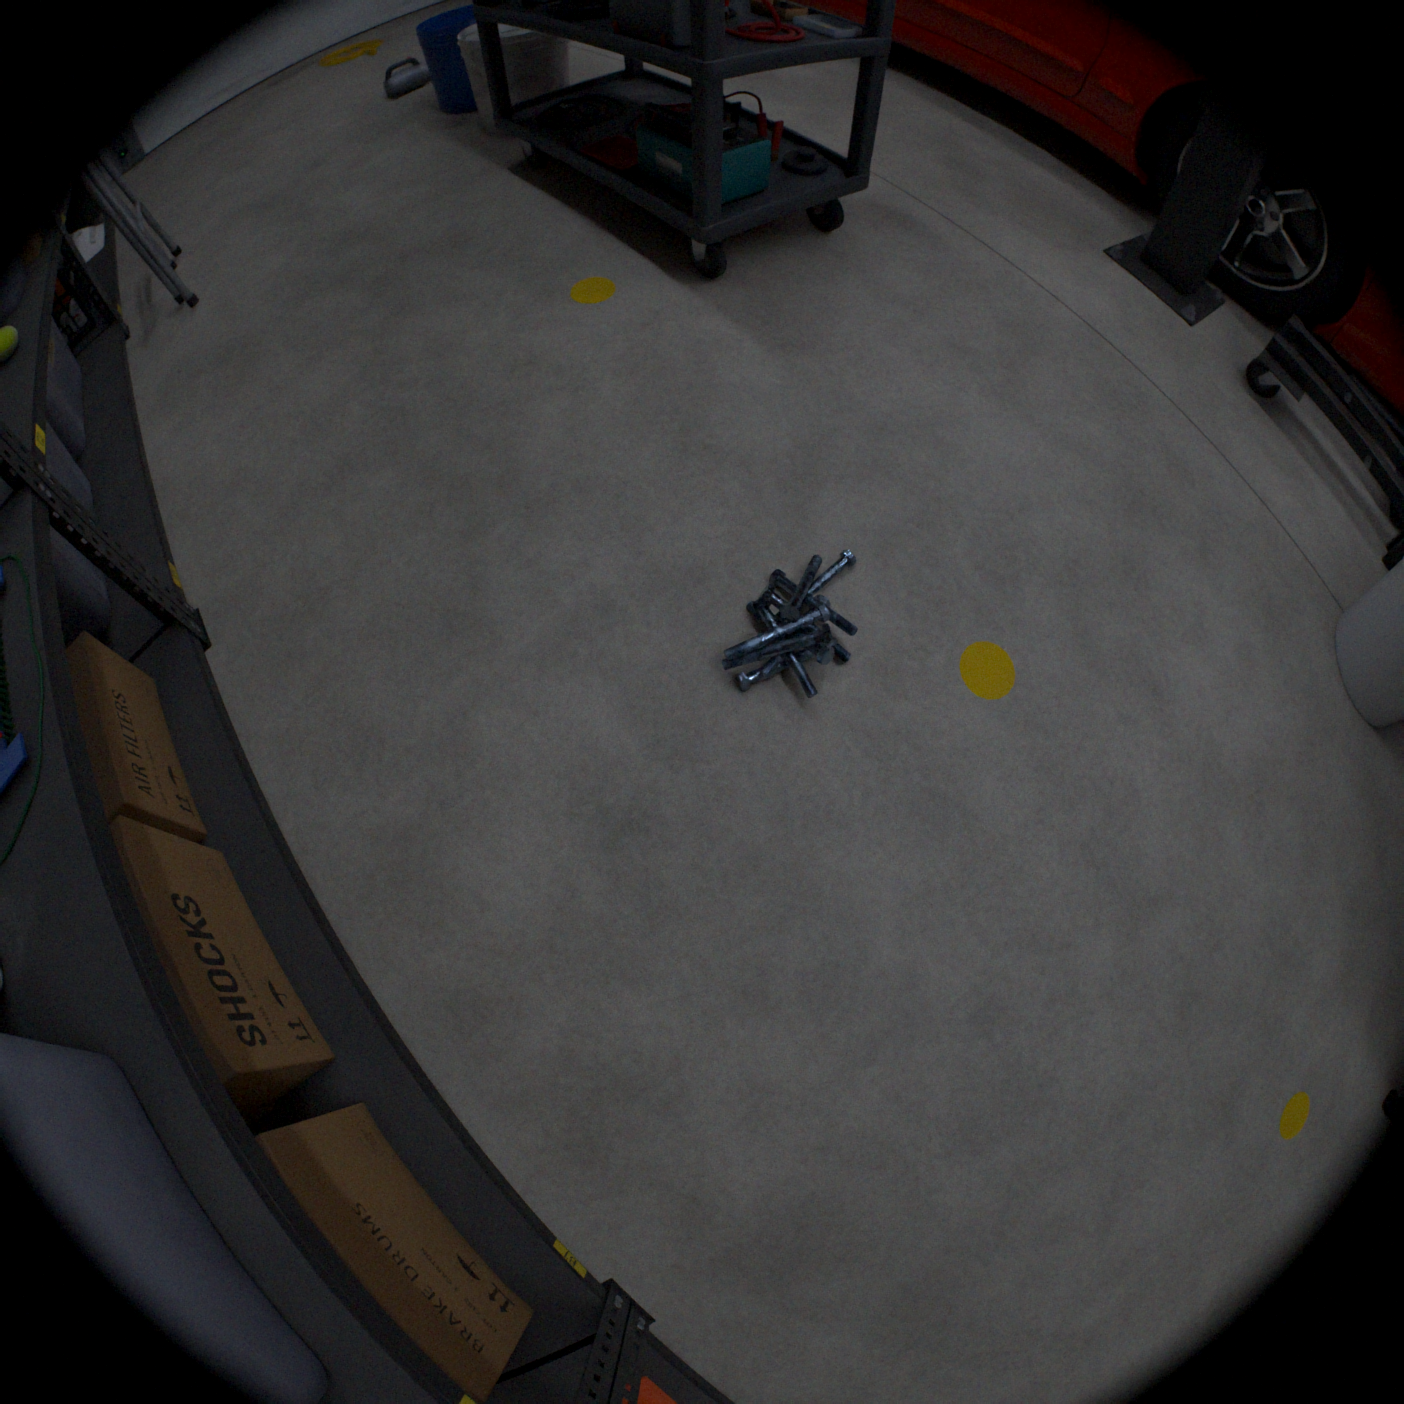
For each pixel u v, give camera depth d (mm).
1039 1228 765
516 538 1105
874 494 1125
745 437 1161
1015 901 925
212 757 926
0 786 449
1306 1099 776
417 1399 320
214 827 893
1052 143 1616
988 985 890
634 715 1014
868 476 1136
